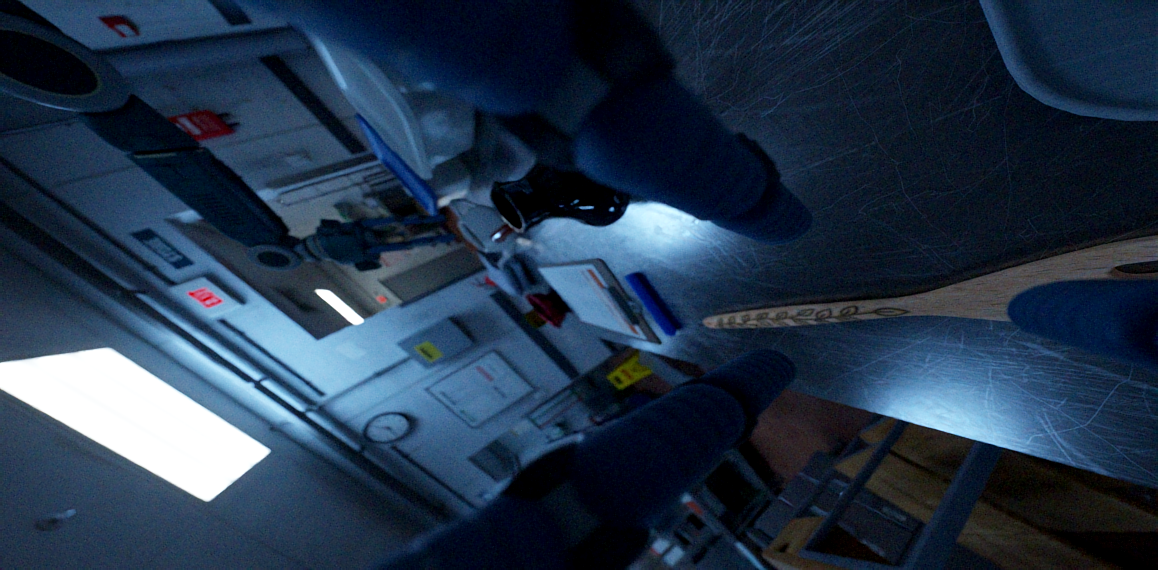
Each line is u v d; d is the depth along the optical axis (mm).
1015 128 111
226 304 1939
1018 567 867
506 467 5313
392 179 3823
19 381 1250
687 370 2078
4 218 1528
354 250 539
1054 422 172
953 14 103
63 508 1074
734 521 2939
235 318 1990
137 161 385
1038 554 778
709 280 300
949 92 116
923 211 146
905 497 1015
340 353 2218
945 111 120
